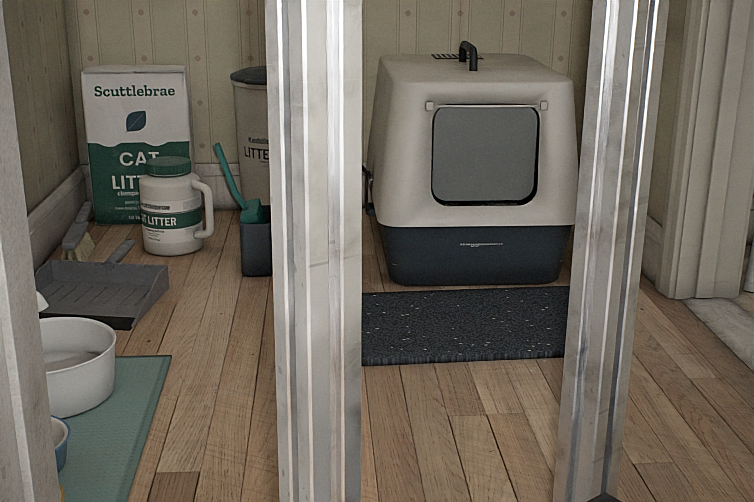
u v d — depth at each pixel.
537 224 1.788
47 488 0.826
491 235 1.806
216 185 2.343
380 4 2.239
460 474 1.198
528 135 1.756
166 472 1.197
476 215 1.776
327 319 0.542
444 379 1.458
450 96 1.724
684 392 1.422
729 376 1.476
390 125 1.758
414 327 1.630
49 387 1.292
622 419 0.773
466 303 1.732
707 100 1.669
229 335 1.618
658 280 1.831
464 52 1.999
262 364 1.504
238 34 2.241
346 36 0.498
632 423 1.329
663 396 1.409
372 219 2.290
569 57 2.309
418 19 2.256
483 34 2.278
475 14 2.261
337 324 0.554
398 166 1.752
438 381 1.452
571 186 1.782
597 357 0.735
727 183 1.711
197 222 2.025
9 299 0.731
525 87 1.730
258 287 1.836
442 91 1.721
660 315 1.715
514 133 1.753
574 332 0.750
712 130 1.687
